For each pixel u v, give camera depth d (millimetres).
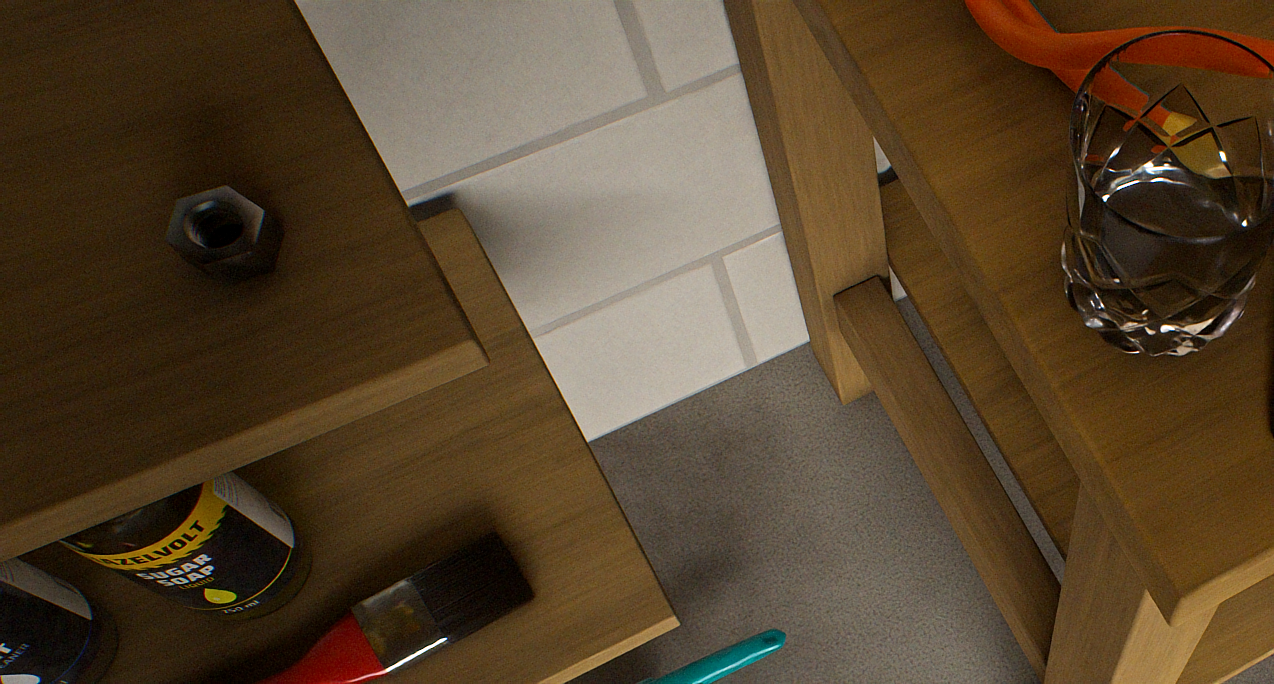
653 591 975
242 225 602
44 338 582
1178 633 887
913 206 1311
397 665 934
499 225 1126
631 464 1477
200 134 614
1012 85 592
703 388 1506
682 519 1461
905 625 1443
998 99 589
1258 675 1451
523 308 1230
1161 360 557
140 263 594
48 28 623
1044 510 1226
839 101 1065
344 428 997
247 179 609
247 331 588
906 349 1287
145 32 626
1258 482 544
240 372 583
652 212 1206
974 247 567
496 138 1047
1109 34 523
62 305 586
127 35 625
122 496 573
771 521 1468
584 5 983
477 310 1031
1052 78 594
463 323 596
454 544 977
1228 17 610
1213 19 609
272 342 587
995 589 1253
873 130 618
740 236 1300
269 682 927
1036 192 577
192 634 947
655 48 1046
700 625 1429
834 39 604
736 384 1513
